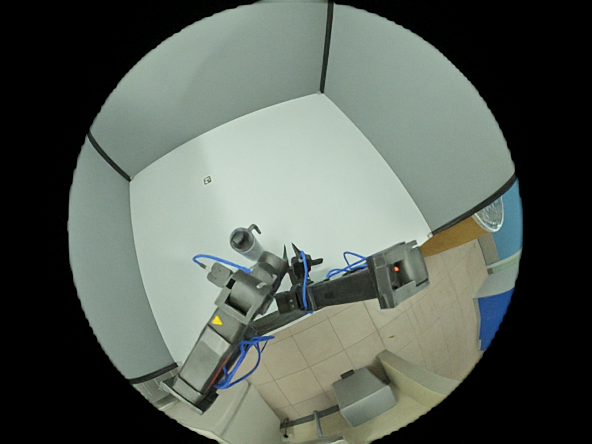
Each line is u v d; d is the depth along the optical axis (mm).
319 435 720
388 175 820
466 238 867
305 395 1184
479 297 1253
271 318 626
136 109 522
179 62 461
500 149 251
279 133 884
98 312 305
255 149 854
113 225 585
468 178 452
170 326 618
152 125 660
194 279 680
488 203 384
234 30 439
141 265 688
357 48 546
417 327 1339
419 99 479
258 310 272
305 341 1337
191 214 759
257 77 740
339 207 770
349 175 815
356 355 1293
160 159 854
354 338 1338
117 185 684
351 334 1349
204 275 686
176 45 359
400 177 800
